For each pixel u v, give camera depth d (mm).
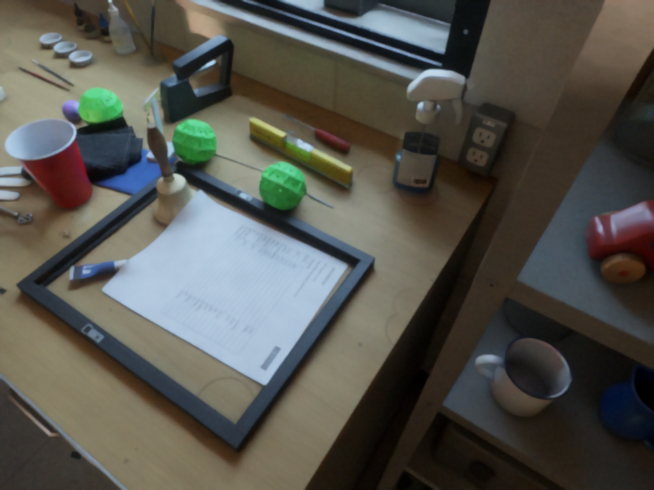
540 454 604
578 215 457
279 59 911
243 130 875
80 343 586
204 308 620
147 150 830
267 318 612
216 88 921
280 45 886
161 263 669
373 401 682
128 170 792
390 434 1387
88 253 679
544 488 733
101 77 985
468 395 653
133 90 955
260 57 938
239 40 940
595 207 465
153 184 750
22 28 1119
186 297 631
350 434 619
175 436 515
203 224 717
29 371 561
